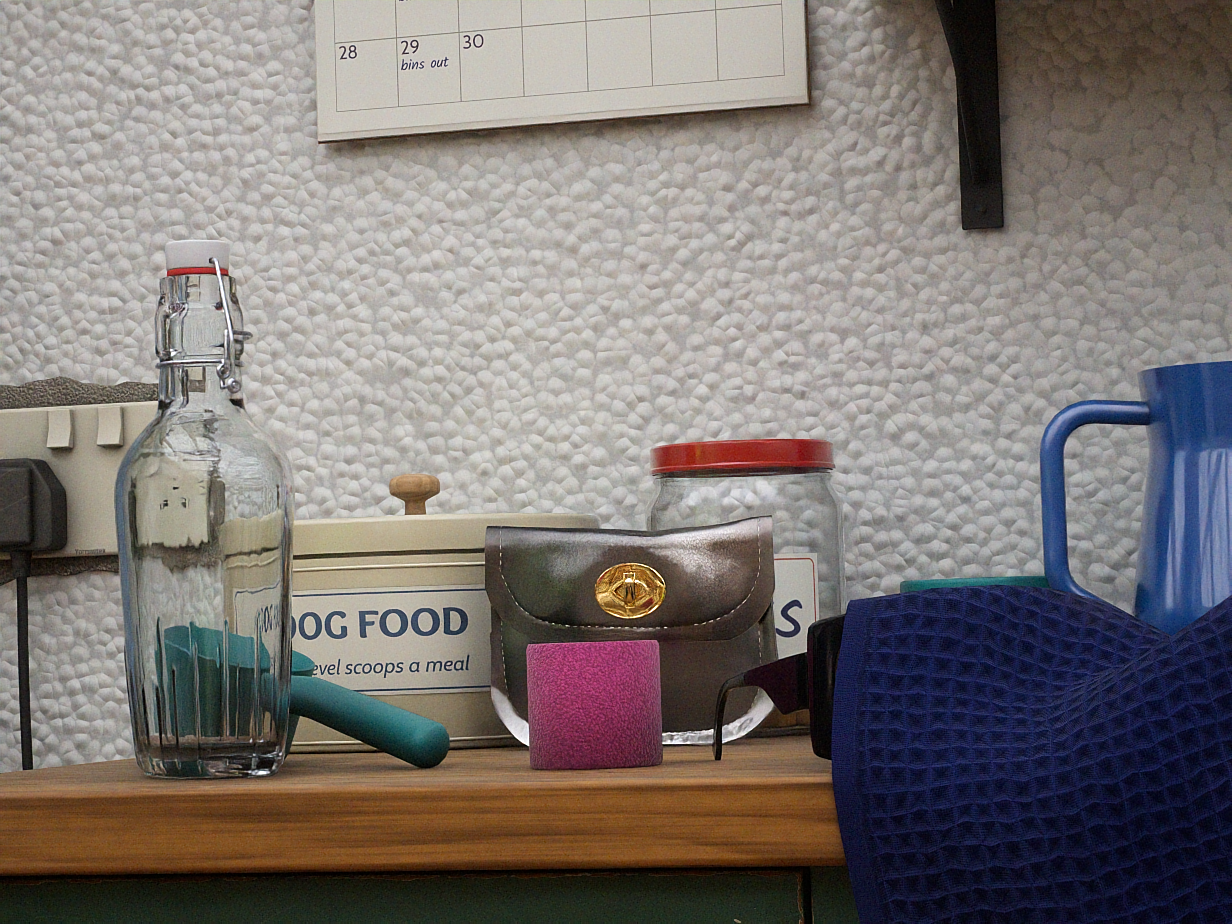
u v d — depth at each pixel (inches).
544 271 68.77
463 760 54.81
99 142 71.80
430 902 48.39
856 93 67.03
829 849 45.61
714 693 58.23
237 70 70.95
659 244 68.08
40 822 49.03
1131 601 65.00
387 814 47.48
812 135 67.26
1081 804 44.30
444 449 69.23
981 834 44.65
